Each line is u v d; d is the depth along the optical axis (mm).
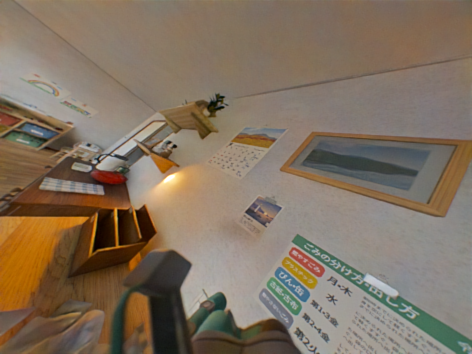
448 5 331
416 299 178
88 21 1130
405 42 415
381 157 300
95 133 2456
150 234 419
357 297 198
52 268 286
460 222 202
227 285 283
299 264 251
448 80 361
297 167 384
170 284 52
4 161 1385
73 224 413
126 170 934
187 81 1227
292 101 656
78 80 2014
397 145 301
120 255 352
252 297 253
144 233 435
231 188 460
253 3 506
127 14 854
